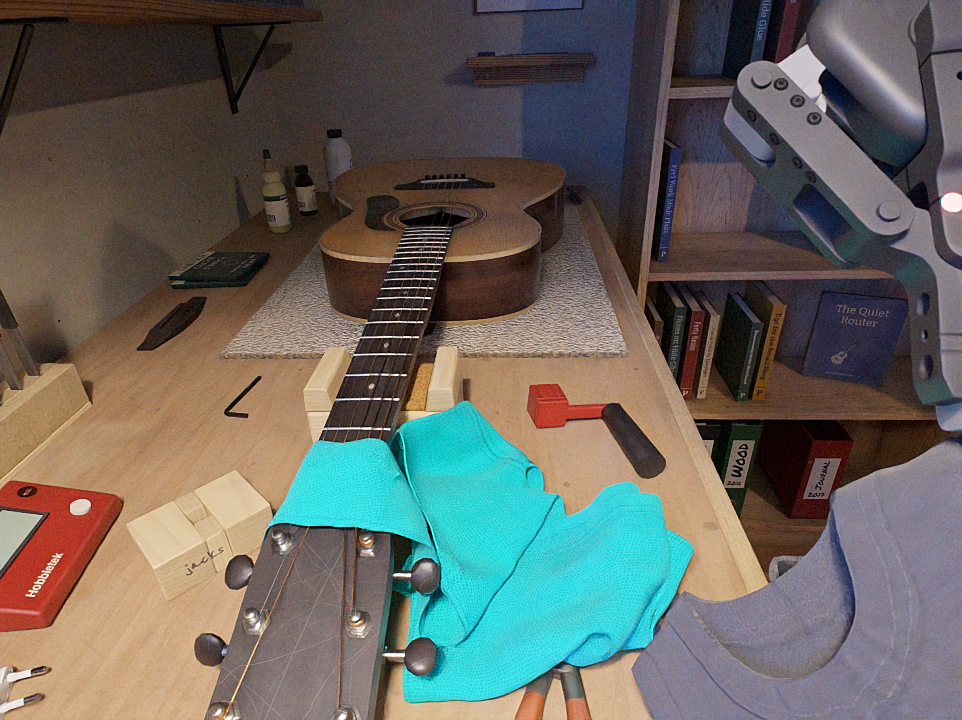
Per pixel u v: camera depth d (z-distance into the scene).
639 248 1.200
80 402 0.585
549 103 1.332
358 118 1.371
